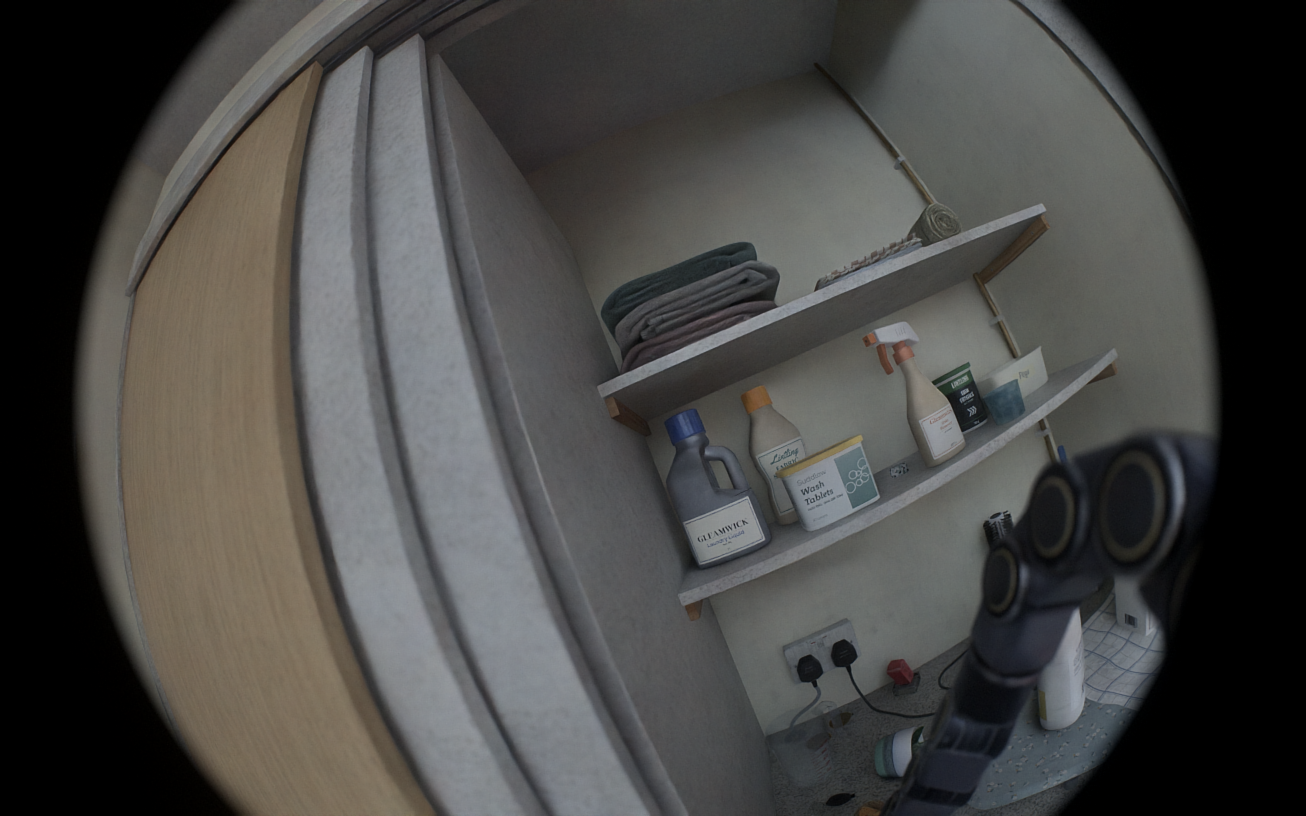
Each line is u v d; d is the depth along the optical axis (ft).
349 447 0.730
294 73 0.958
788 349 2.540
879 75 2.553
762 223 3.012
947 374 2.197
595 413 1.732
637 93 2.996
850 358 2.761
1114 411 1.631
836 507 1.839
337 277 0.811
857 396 2.715
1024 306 2.294
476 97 2.464
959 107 1.974
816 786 1.668
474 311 1.034
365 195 0.974
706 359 2.052
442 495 0.785
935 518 2.490
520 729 0.686
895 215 2.848
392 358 0.856
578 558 0.940
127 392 0.975
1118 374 1.531
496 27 1.983
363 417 0.733
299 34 1.113
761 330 1.944
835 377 2.760
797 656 2.419
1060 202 1.557
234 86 1.257
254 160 0.908
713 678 1.720
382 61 1.137
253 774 0.570
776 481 2.367
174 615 0.702
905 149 2.829
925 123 2.410
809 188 2.996
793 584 2.601
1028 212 1.728
